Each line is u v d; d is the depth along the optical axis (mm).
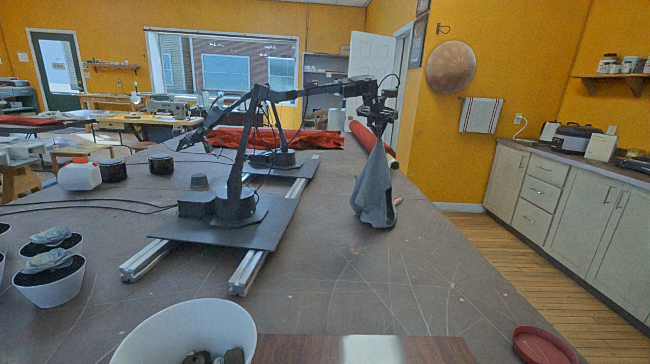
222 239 834
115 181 1339
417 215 1181
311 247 907
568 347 571
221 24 6313
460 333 618
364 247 924
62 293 618
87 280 708
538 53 2885
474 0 2715
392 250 917
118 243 867
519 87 2984
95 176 1239
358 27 6427
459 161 3218
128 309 629
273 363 524
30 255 679
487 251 2601
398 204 1281
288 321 622
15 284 582
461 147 3167
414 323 637
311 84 6337
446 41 2820
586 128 2340
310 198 1289
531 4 2743
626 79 2278
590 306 1988
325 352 551
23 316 596
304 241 938
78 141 5662
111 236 902
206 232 867
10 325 573
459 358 555
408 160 3201
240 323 467
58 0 6063
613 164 2148
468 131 3041
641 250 1754
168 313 456
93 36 6299
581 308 1964
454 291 746
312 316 639
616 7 2530
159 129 4405
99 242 867
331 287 734
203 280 732
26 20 6158
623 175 1848
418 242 974
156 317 443
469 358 557
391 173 1735
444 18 2755
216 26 6321
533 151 2602
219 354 498
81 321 592
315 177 1579
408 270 821
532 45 2859
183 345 480
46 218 986
